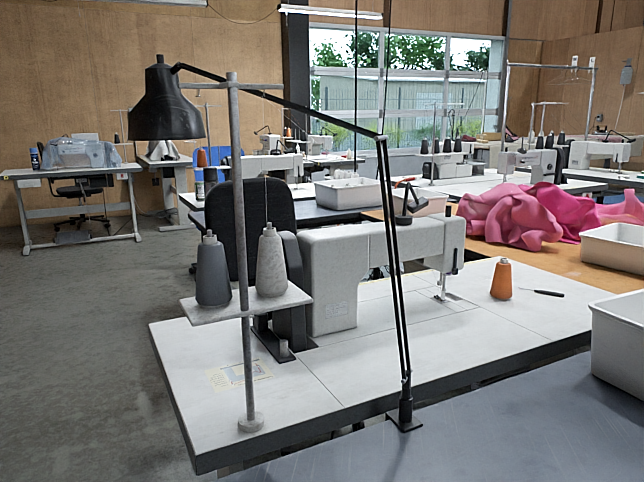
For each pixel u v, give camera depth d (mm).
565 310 1235
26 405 2157
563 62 8374
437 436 796
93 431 1974
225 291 753
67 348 2679
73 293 3503
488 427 816
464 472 716
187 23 5982
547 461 736
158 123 871
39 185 4335
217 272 741
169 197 6216
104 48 5644
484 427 817
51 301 3358
